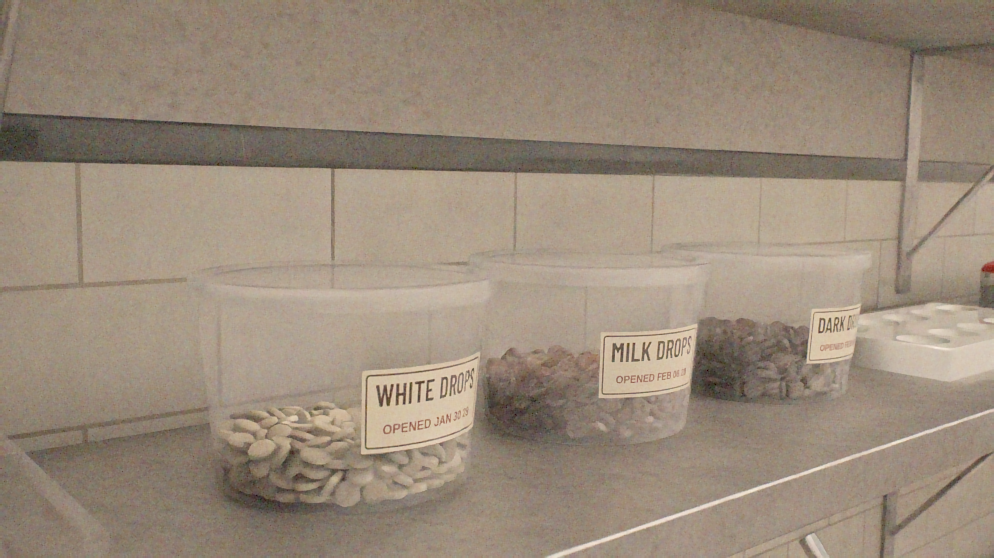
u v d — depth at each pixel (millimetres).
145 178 528
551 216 730
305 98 587
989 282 1063
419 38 637
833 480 508
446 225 666
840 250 1004
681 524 426
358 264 622
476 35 668
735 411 615
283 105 578
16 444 498
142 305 534
